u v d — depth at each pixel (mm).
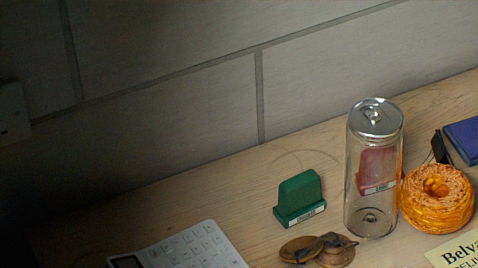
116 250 1383
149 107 1376
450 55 1550
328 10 1398
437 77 1568
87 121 1348
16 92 1262
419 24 1483
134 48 1307
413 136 1496
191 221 1410
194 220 1411
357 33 1445
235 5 1329
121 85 1334
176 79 1365
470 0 1495
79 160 1383
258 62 1405
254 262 1361
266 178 1455
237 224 1404
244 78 1412
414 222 1370
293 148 1490
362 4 1416
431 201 1354
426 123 1512
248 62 1397
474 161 1447
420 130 1504
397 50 1498
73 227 1412
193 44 1341
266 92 1445
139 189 1451
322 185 1443
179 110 1400
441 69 1560
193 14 1311
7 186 1361
